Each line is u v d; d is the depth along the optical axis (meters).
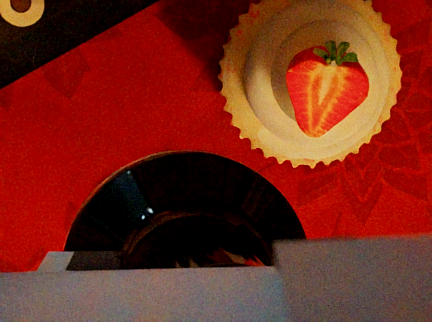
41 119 0.403
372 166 0.431
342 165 0.428
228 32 0.411
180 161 0.232
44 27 0.394
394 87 0.385
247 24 0.372
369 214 0.434
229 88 0.374
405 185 0.435
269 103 0.364
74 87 0.404
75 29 0.396
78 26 0.396
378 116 0.383
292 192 0.427
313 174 0.427
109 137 0.409
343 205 0.431
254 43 0.366
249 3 0.374
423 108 0.431
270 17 0.371
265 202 0.233
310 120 0.359
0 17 0.391
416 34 0.425
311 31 0.358
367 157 0.430
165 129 0.413
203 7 0.408
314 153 0.381
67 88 0.403
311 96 0.351
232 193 0.230
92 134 0.408
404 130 0.431
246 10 0.411
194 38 0.409
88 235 0.229
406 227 0.438
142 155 0.413
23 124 0.402
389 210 0.435
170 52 0.408
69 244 0.231
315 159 0.384
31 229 0.410
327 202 0.430
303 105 0.354
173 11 0.406
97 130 0.408
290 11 0.365
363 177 0.431
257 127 0.377
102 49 0.403
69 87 0.403
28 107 0.402
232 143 0.419
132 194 0.228
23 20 0.392
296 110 0.357
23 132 0.403
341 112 0.354
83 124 0.407
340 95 0.349
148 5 0.399
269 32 0.363
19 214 0.408
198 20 0.408
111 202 0.229
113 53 0.404
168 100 0.411
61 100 0.404
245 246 0.196
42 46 0.395
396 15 0.422
